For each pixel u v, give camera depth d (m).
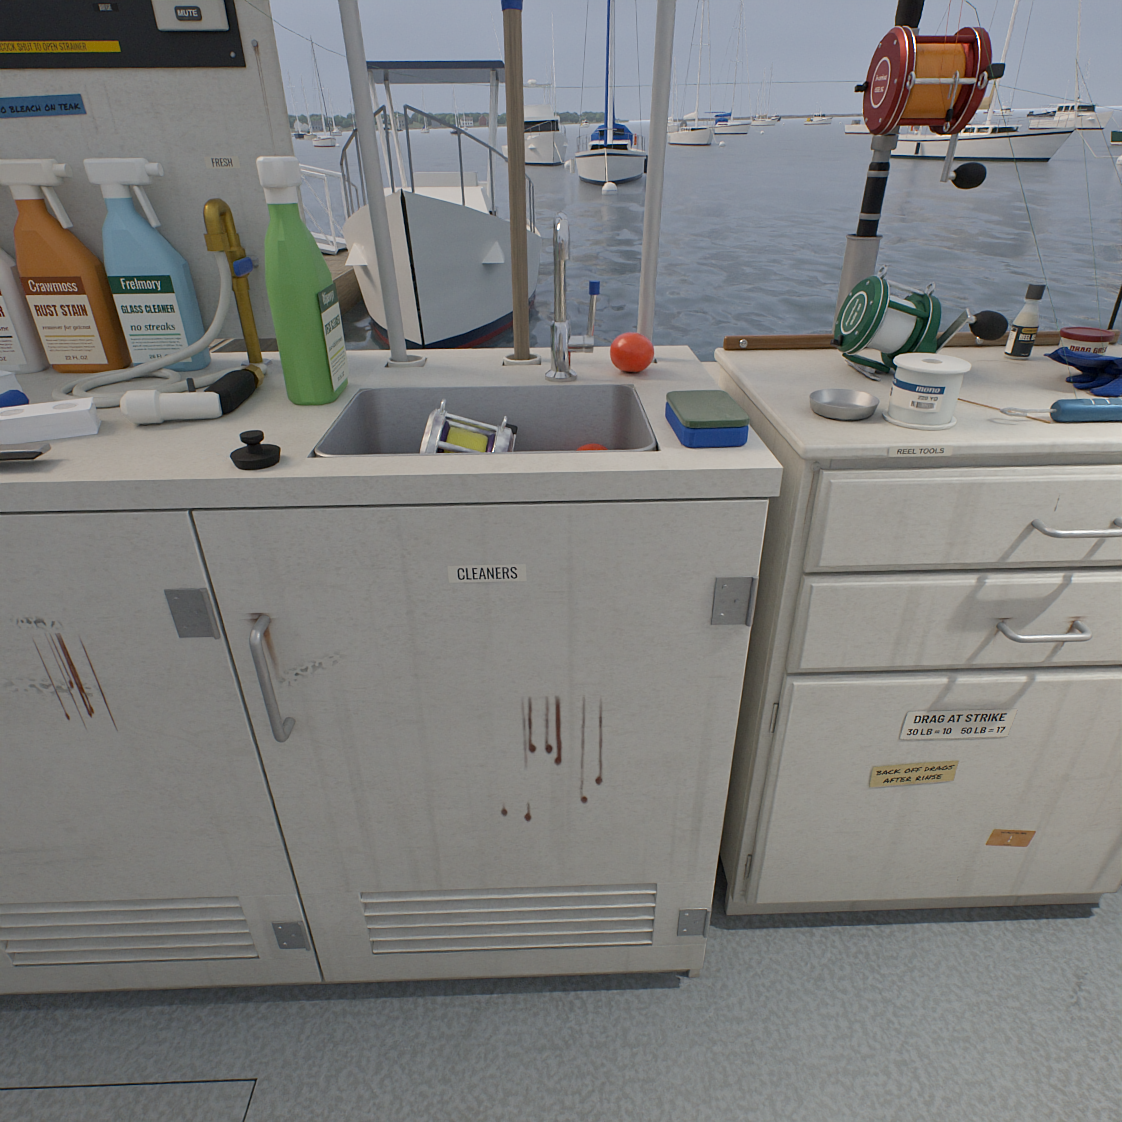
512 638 0.787
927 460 0.814
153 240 0.959
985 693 0.955
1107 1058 1.029
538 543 0.731
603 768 0.884
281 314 0.832
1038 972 1.137
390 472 0.697
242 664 0.793
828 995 1.109
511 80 0.915
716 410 0.760
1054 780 1.038
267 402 0.900
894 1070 1.017
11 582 0.735
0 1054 1.045
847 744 0.992
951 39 0.941
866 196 1.144
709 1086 1.002
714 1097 0.990
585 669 0.810
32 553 0.719
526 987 1.123
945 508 0.821
